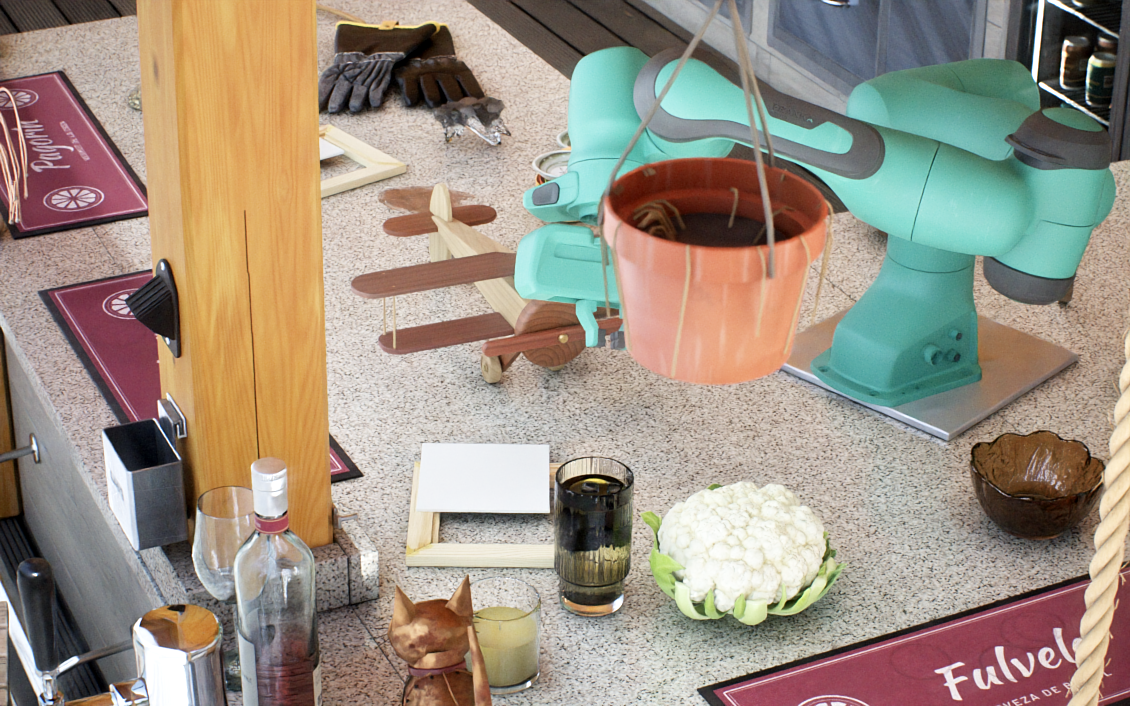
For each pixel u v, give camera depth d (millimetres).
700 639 2386
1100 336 3008
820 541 2397
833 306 3068
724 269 1296
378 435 2743
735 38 1285
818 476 2680
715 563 2343
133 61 3825
